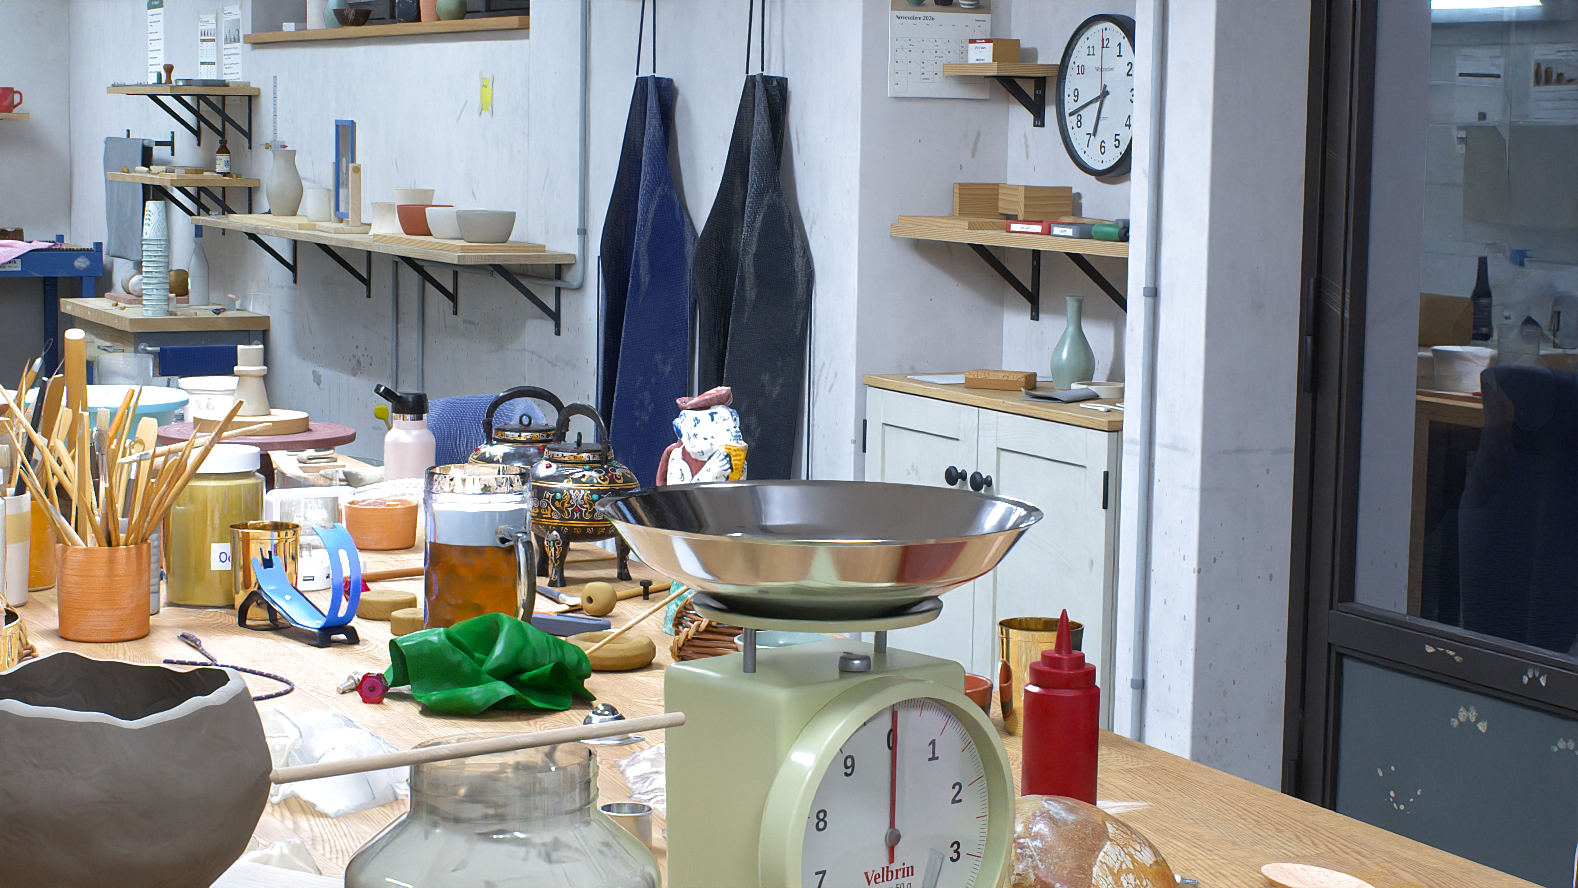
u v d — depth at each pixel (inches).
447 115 278.43
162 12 372.84
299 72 320.69
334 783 90.92
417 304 285.91
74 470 120.88
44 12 418.98
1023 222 190.37
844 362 206.63
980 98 207.15
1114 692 178.52
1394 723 164.38
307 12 317.04
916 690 66.45
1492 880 84.53
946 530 71.41
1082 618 179.57
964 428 191.82
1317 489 168.79
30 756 61.72
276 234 292.95
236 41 342.61
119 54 394.28
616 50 241.24
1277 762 172.37
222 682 67.08
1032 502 185.01
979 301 209.31
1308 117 167.86
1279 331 168.90
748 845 66.46
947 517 71.65
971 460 191.14
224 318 331.68
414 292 288.81
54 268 397.36
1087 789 81.22
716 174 224.63
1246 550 169.59
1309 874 83.45
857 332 205.10
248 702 65.46
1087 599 178.97
